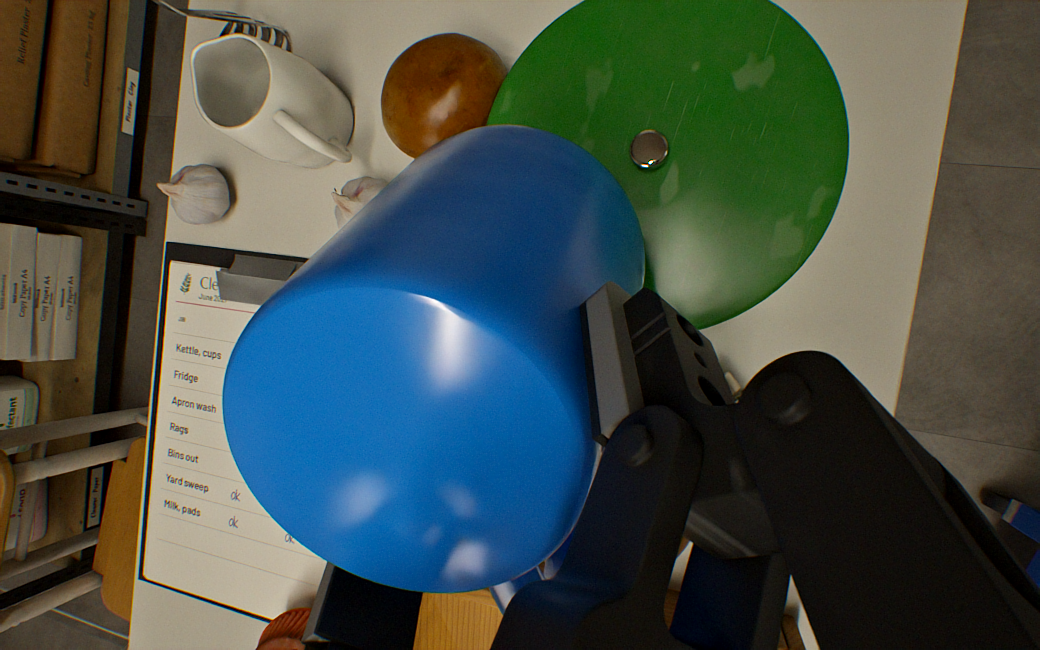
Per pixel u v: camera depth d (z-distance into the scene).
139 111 1.467
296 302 0.091
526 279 0.099
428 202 0.115
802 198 0.301
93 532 1.360
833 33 0.373
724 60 0.309
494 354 0.089
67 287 1.378
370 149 0.467
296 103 0.400
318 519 0.111
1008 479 0.975
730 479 0.062
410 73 0.381
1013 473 0.973
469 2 0.441
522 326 0.090
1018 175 0.960
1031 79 0.951
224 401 0.103
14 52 1.182
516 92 0.342
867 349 0.373
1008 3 0.957
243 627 0.514
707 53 0.311
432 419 0.096
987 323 0.978
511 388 0.091
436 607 0.452
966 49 0.975
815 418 0.053
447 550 0.108
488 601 0.383
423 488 0.102
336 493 0.107
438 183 0.126
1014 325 0.967
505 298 0.092
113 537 1.213
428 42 0.385
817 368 0.056
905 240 0.365
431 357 0.091
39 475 1.035
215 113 0.413
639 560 0.059
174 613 0.536
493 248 0.102
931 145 0.360
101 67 1.349
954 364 0.992
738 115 0.308
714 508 0.064
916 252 0.364
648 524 0.061
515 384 0.090
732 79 0.308
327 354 0.094
